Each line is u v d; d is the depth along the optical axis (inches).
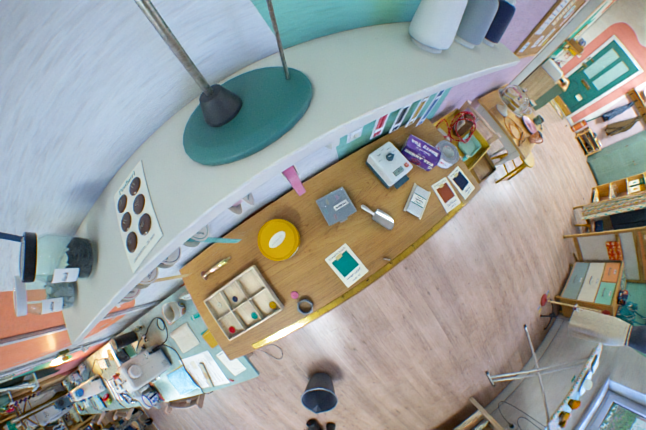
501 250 55.44
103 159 4.59
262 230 20.71
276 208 23.10
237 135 5.15
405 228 22.52
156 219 5.10
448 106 31.48
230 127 5.23
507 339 46.70
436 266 55.00
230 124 5.26
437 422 39.21
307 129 5.77
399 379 46.21
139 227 4.87
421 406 42.37
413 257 55.79
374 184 23.74
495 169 42.30
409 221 22.71
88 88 2.23
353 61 6.61
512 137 33.36
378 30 7.42
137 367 14.58
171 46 2.34
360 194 23.45
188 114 6.14
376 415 42.31
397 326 51.01
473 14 5.24
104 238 4.92
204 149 5.12
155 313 24.80
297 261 21.74
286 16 5.28
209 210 5.25
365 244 22.15
